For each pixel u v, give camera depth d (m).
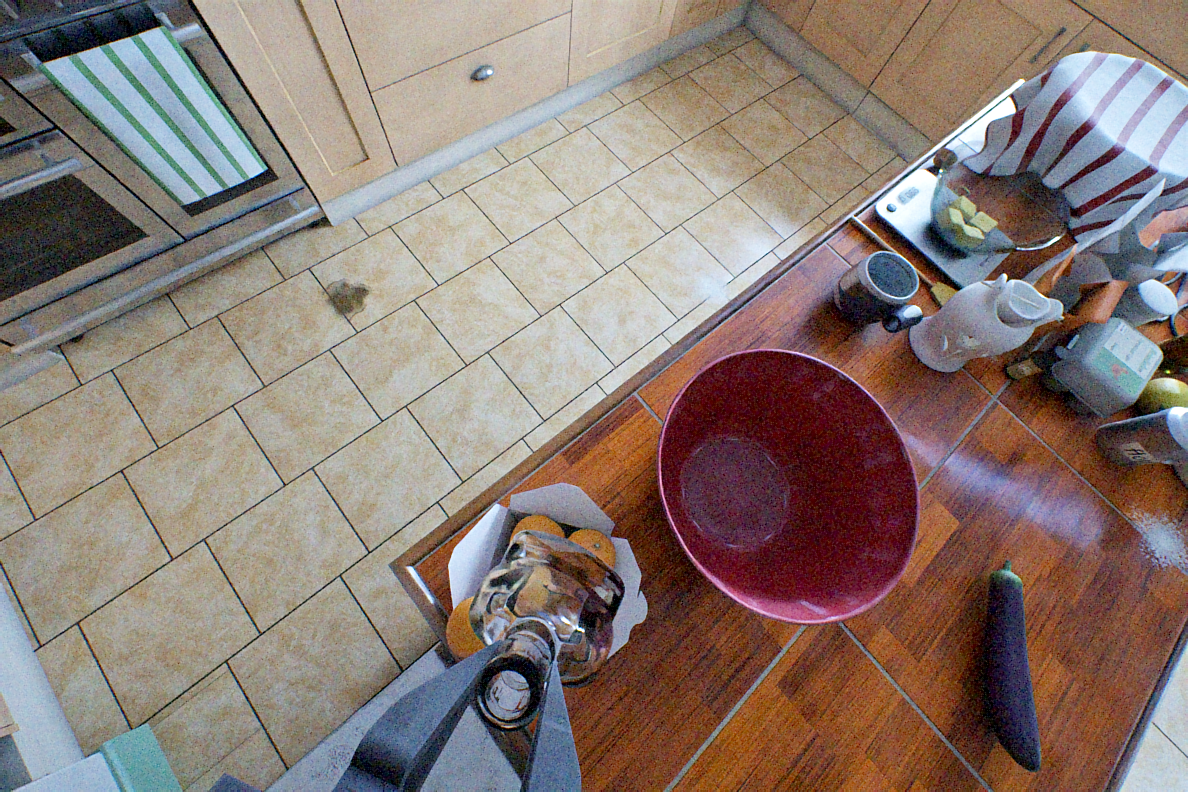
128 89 0.960
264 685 1.192
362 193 1.663
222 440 1.389
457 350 1.582
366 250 1.675
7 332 1.218
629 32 1.880
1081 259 0.679
